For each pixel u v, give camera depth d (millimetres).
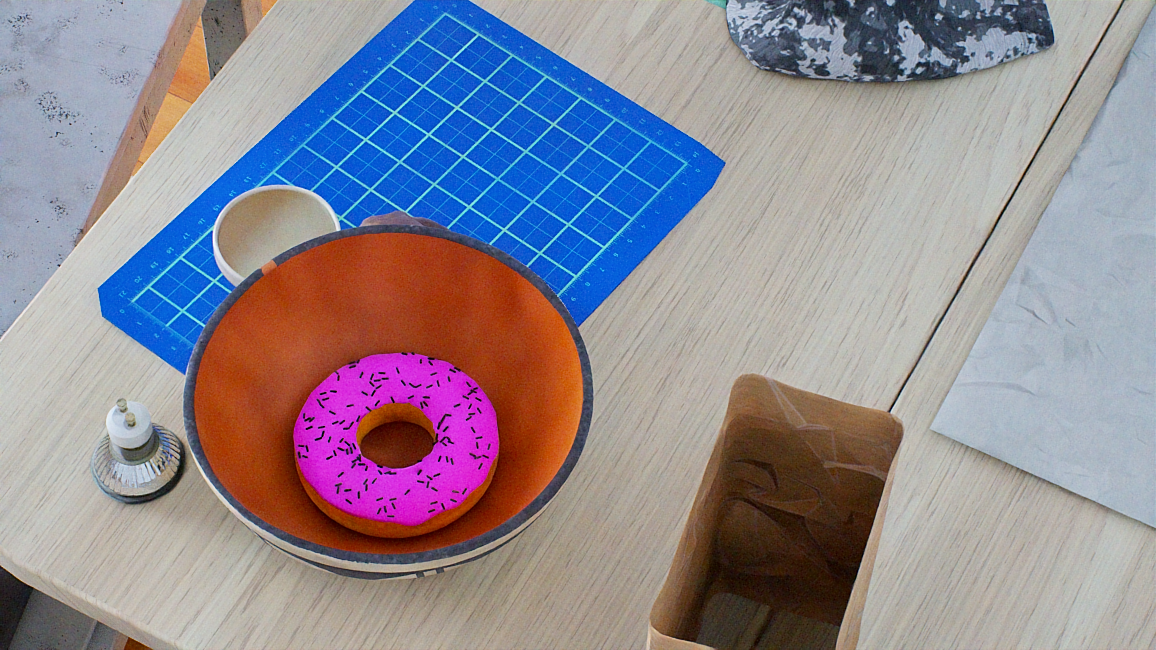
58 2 1784
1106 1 1552
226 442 1312
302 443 1318
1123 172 1472
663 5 1547
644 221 1455
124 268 1431
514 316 1352
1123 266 1435
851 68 1497
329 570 1258
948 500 1357
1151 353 1403
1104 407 1383
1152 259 1438
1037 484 1363
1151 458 1366
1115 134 1487
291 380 1359
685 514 1350
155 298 1420
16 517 1345
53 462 1364
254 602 1319
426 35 1528
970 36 1527
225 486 1265
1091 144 1483
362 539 1317
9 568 1344
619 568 1332
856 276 1437
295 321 1358
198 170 1474
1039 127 1497
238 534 1341
